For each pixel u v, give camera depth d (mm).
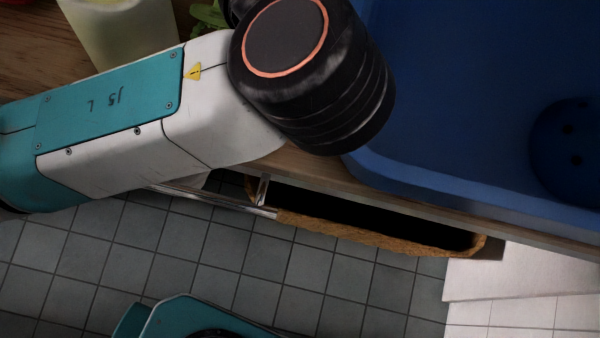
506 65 560
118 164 339
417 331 1383
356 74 285
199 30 527
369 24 553
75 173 348
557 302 921
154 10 411
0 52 516
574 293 857
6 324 1294
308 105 280
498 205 382
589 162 495
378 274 1406
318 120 292
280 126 307
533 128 541
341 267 1401
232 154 332
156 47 455
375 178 457
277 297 1369
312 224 1212
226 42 311
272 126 324
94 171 346
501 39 567
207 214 1399
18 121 363
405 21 560
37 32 524
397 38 555
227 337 1118
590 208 534
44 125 349
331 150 320
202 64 312
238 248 1387
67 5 382
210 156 333
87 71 520
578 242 529
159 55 329
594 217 387
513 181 532
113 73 341
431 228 1376
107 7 379
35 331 1297
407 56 552
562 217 384
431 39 559
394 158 526
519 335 1017
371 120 309
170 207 1394
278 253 1394
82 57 523
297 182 605
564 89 560
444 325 1393
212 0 549
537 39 571
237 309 1353
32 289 1318
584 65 569
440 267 1426
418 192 468
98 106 335
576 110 513
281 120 296
